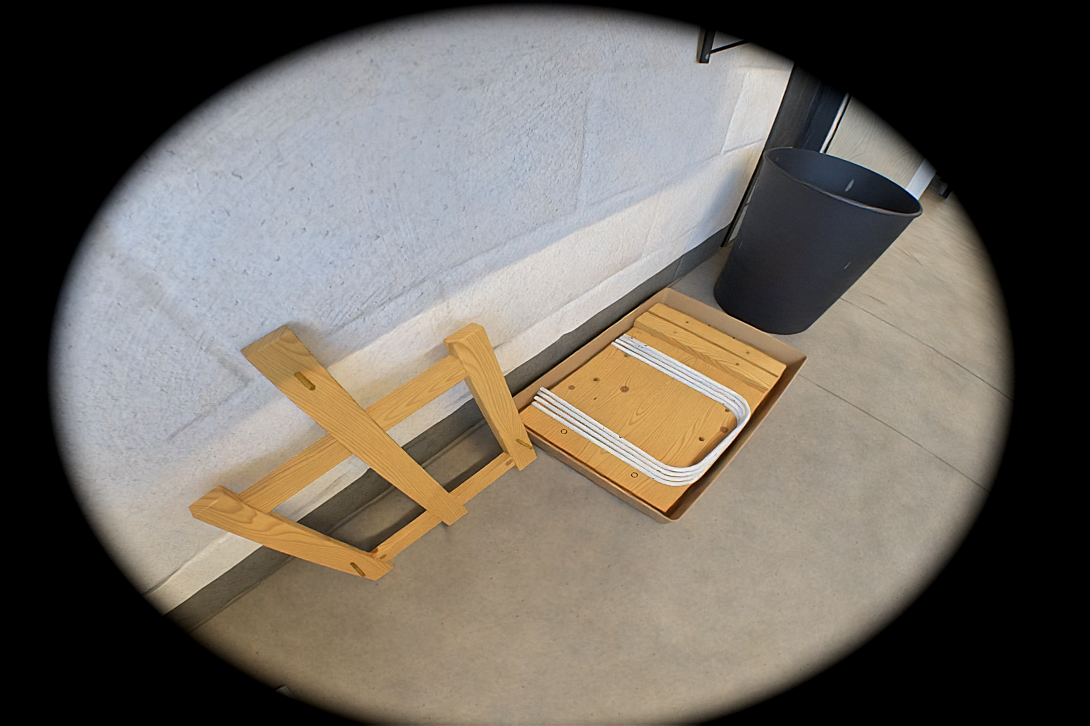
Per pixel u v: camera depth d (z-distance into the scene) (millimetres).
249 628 471
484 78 243
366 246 293
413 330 408
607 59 292
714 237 955
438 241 345
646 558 567
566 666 462
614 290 720
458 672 454
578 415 707
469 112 260
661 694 427
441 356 482
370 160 241
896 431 696
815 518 594
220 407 291
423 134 251
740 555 563
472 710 415
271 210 219
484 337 425
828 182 707
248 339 274
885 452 667
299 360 291
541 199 397
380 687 431
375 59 182
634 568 558
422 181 285
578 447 668
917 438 683
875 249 585
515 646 483
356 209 263
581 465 609
